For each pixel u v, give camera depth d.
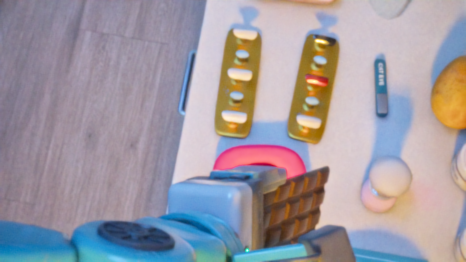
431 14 1.207
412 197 1.113
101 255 0.476
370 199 1.083
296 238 0.779
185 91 1.269
